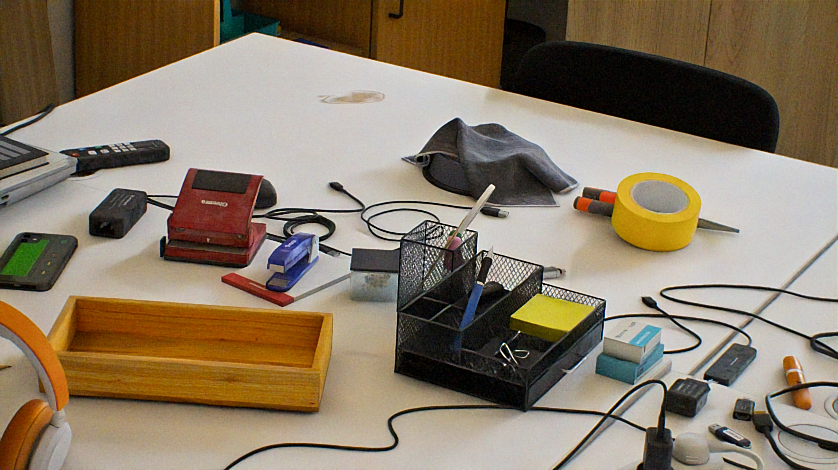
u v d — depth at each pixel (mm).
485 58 4808
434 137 2756
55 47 4021
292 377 1977
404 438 1959
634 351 2098
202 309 2109
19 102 3816
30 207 2492
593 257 2480
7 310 1772
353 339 2172
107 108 2932
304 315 2105
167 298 2249
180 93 3018
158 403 2002
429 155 2732
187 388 1990
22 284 2247
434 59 4584
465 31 4681
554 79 3113
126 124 2868
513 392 2055
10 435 1775
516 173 2671
